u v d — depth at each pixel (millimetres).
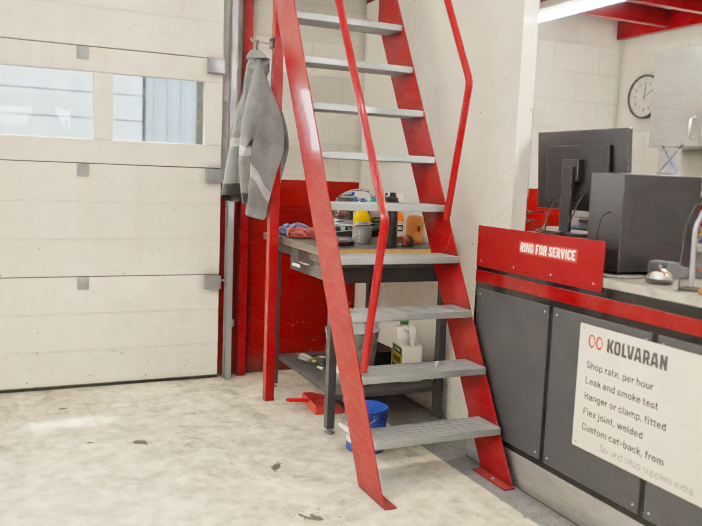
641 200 2699
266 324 4033
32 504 2734
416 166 3716
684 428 2286
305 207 4673
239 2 4357
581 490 2713
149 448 3324
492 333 3190
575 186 3131
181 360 4409
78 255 4107
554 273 2827
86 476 2999
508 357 3091
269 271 3992
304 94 3488
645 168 5350
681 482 2299
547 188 3294
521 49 3289
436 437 2981
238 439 3479
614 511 2565
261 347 4663
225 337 4493
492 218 3497
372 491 2889
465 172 3697
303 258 3846
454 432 3026
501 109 3425
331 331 3545
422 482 3070
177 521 2646
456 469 3222
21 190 3952
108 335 4222
